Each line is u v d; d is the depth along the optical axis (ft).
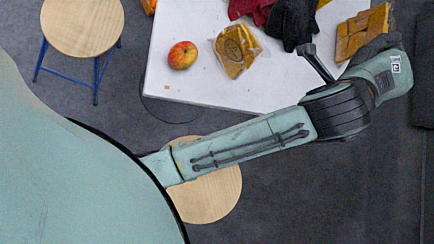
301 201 5.405
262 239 5.328
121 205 0.302
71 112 5.597
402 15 5.813
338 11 3.244
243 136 1.738
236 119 5.580
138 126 5.566
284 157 5.497
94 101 5.446
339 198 5.412
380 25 2.750
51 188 0.269
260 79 3.157
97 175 0.313
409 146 5.521
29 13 5.828
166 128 5.561
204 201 3.883
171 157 1.904
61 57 5.724
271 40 3.207
